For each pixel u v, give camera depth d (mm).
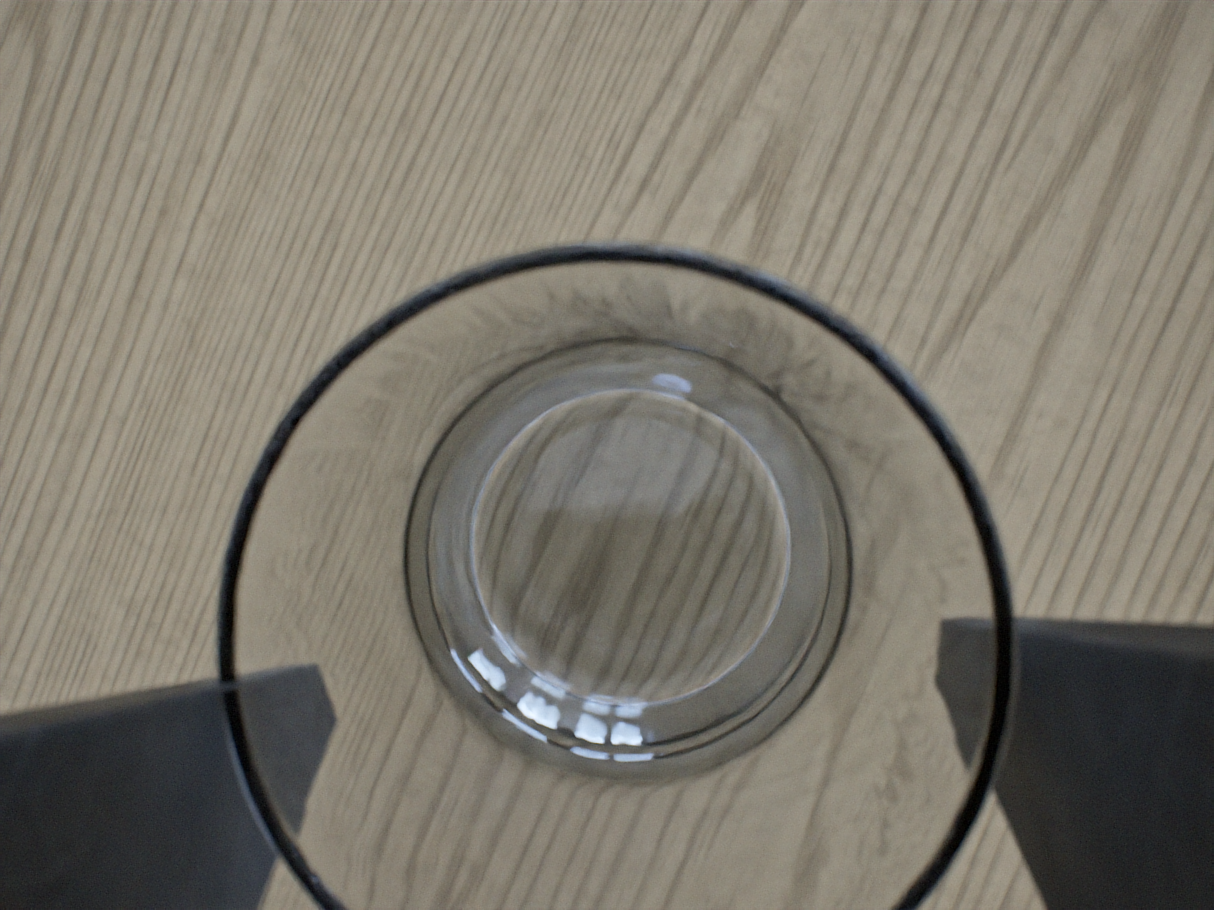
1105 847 74
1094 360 191
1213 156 189
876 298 194
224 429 204
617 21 198
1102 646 71
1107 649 70
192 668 205
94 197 206
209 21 204
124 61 206
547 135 199
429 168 201
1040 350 192
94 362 206
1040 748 86
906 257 194
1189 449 190
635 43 198
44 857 68
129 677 206
